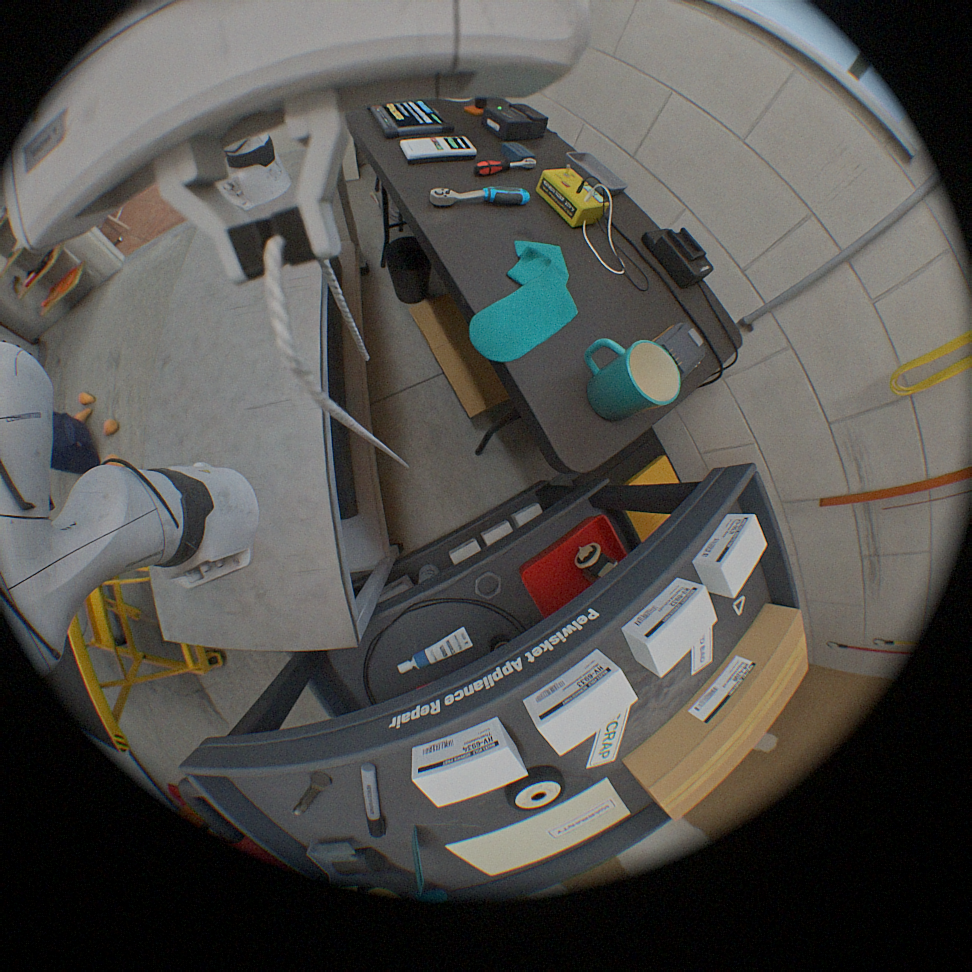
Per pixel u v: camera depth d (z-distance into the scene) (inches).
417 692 7.35
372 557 27.37
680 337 14.87
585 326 16.19
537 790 4.84
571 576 20.61
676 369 11.53
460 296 16.08
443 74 2.45
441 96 2.66
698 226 19.78
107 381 34.11
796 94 6.47
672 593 8.70
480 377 40.12
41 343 29.22
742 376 21.48
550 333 15.50
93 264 35.29
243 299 18.04
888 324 7.77
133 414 33.77
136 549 5.69
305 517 14.07
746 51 7.13
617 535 22.35
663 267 19.87
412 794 4.86
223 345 16.62
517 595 19.69
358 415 32.50
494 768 4.88
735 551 8.51
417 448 40.55
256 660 25.69
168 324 16.37
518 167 21.72
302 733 5.57
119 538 5.00
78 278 30.56
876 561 8.69
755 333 18.93
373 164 20.71
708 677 7.64
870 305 8.82
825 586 14.00
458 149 19.91
